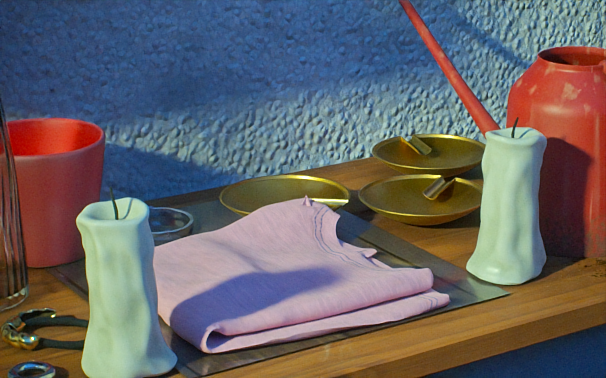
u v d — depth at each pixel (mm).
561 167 1245
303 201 1289
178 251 1214
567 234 1258
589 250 1261
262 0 1423
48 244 1220
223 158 1445
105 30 1344
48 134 1283
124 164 1389
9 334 1086
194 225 1326
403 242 1289
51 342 1085
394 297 1153
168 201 1390
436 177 1391
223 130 1436
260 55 1438
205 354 1078
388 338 1110
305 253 1233
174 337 1105
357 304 1135
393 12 1509
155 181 1411
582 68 1241
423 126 1568
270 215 1275
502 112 1622
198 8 1389
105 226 999
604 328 1230
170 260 1199
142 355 1029
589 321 1179
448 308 1157
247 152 1458
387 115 1537
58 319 1120
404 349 1092
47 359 1073
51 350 1088
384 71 1522
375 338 1110
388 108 1536
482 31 1577
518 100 1261
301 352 1086
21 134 1278
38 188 1196
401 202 1366
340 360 1074
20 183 1193
